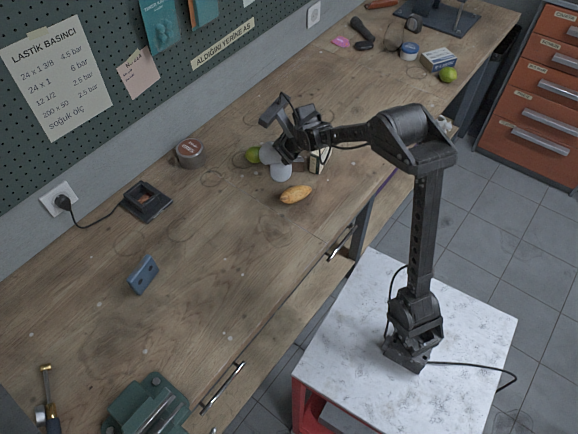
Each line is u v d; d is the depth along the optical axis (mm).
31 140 987
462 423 880
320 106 1549
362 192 1303
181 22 1169
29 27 859
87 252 1191
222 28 1309
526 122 2237
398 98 1569
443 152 639
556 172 2317
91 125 1101
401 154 650
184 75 1280
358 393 919
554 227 2266
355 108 1539
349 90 1601
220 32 1310
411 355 897
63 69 962
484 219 2306
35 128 980
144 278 1091
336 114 1521
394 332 978
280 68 1692
